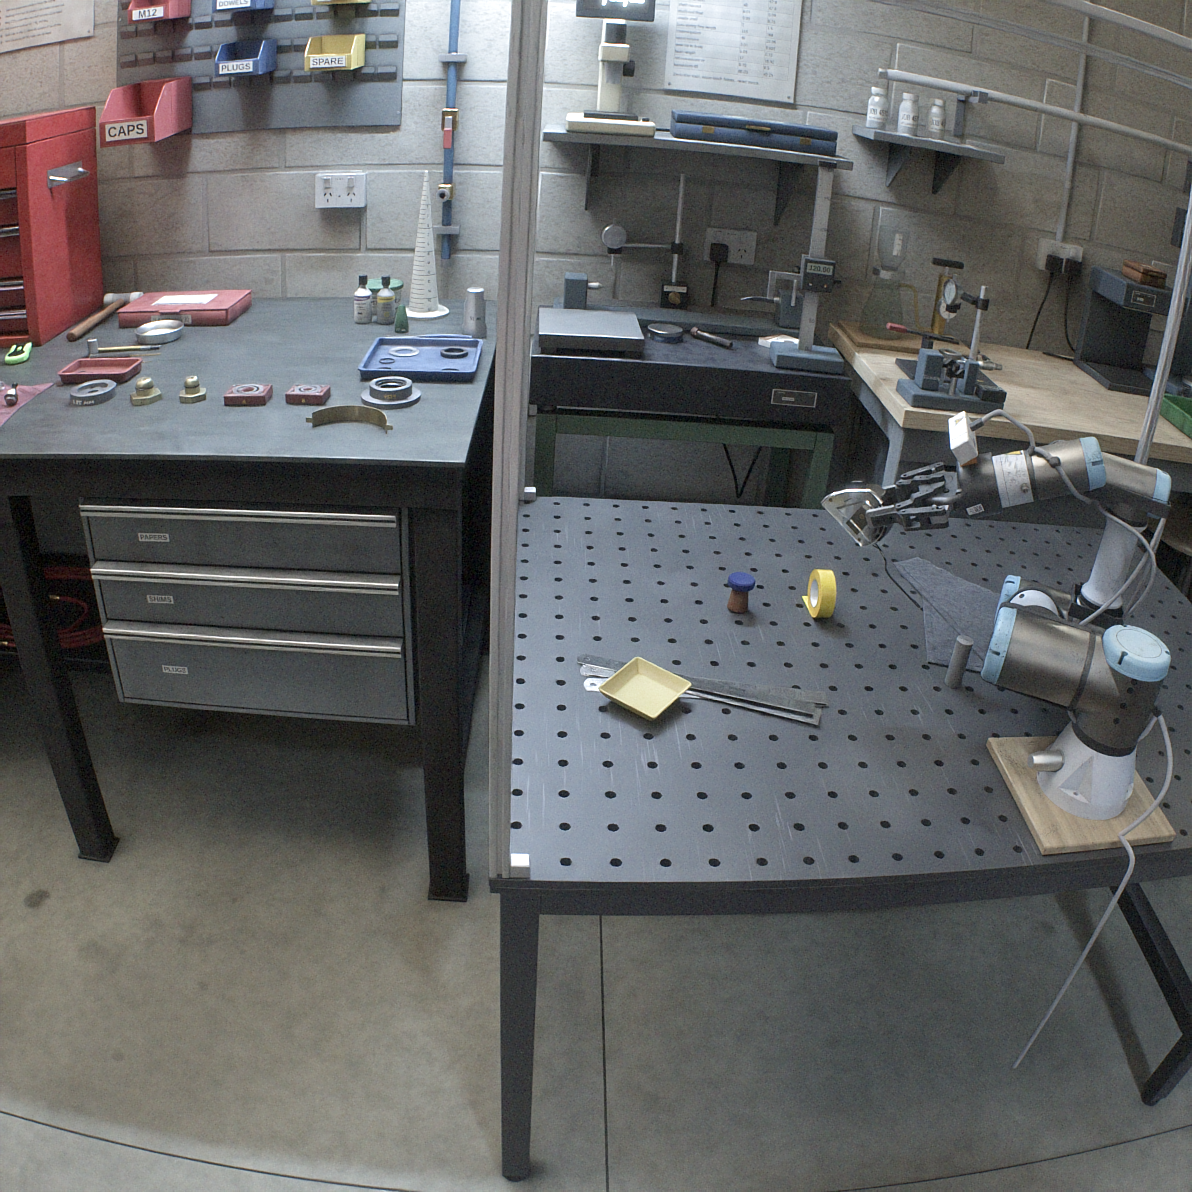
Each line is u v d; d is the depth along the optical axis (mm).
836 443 2309
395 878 1872
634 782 1089
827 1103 1461
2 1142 1205
